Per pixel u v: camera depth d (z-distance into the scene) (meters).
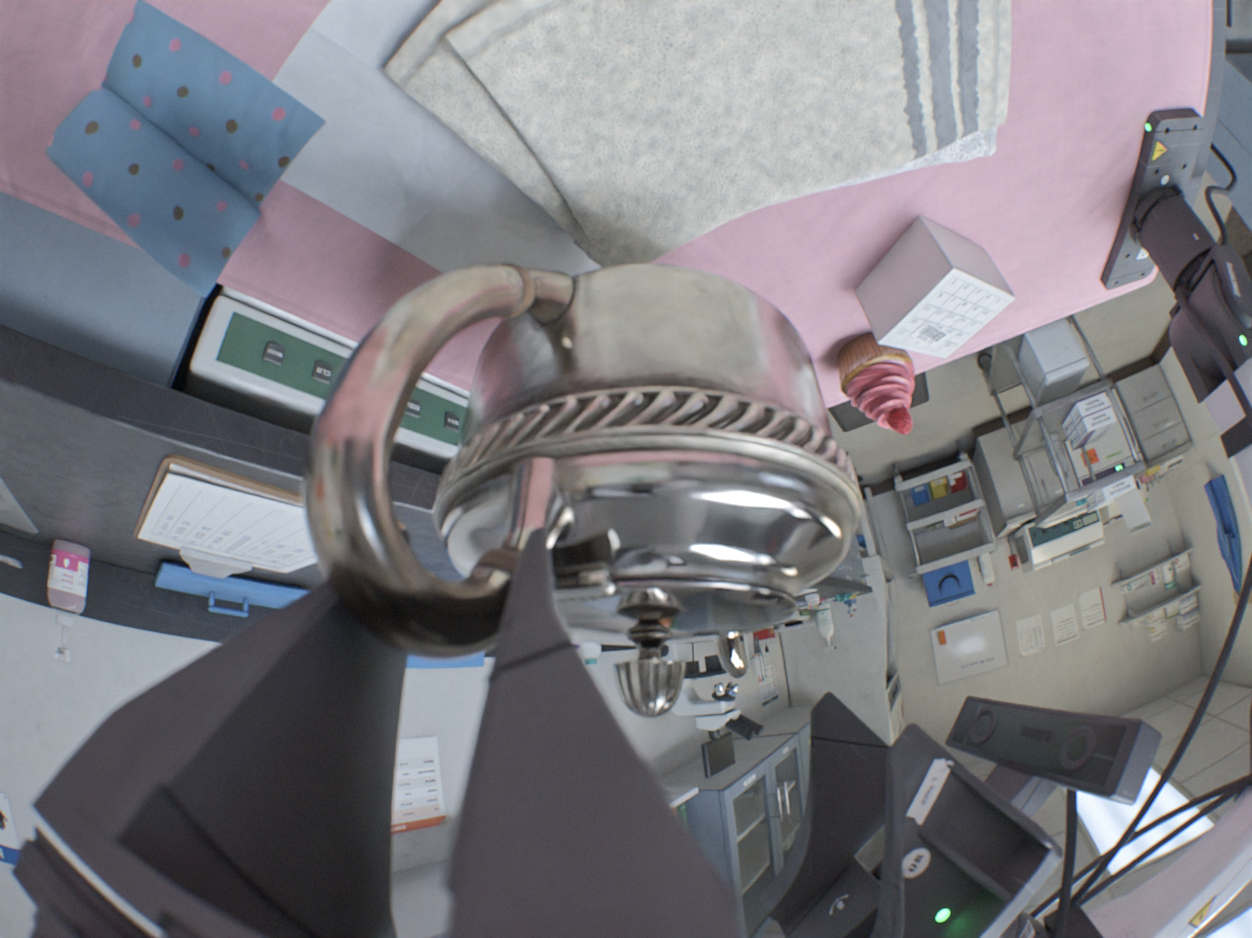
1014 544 2.840
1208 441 1.389
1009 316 0.317
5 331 0.107
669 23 0.114
